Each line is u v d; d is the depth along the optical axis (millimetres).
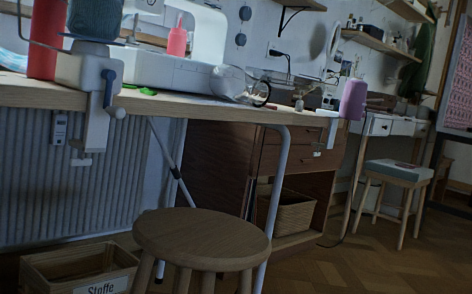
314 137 1912
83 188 1480
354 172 2220
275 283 1794
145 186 1852
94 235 1717
